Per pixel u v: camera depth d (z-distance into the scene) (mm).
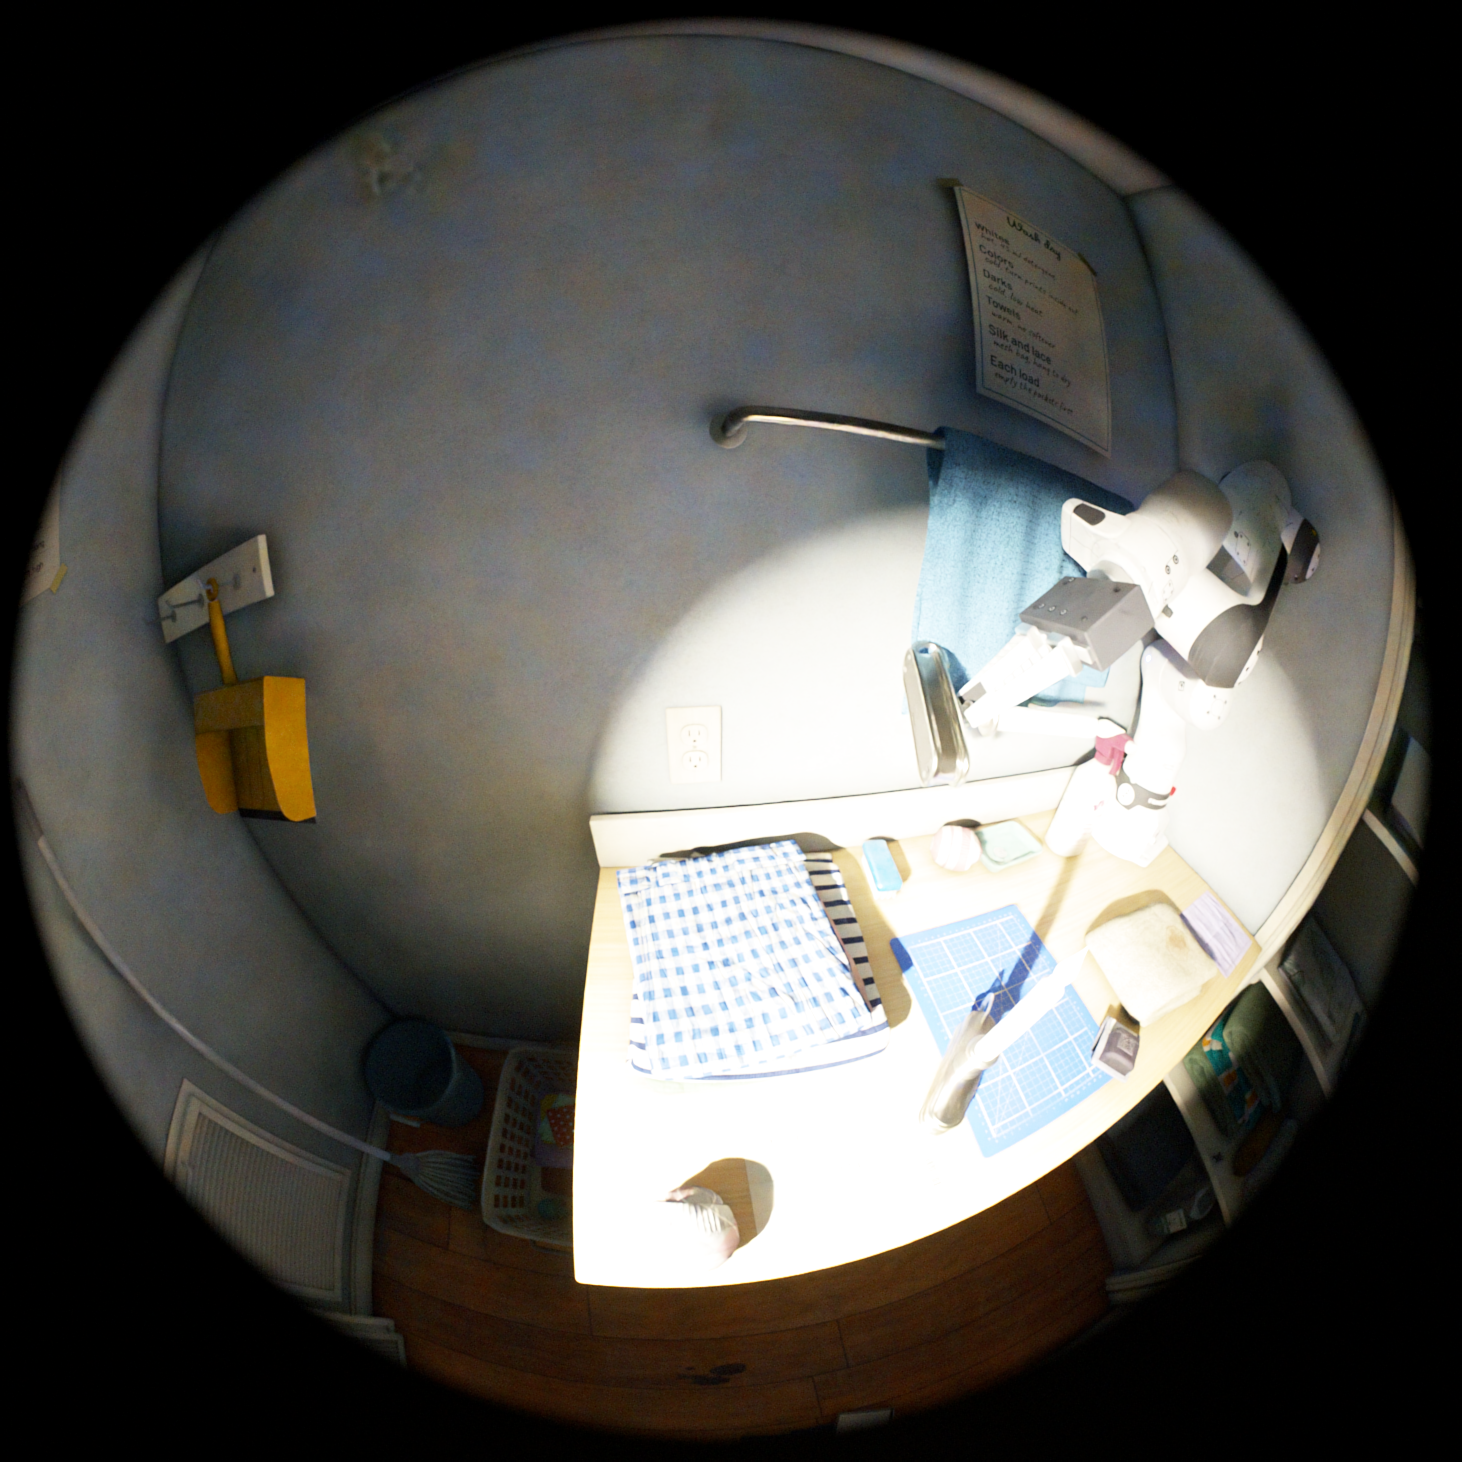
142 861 213
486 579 422
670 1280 135
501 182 156
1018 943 428
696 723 534
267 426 245
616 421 363
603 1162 238
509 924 690
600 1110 286
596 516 410
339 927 678
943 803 614
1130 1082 208
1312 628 181
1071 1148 176
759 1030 303
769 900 448
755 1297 356
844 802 587
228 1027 293
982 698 302
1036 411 355
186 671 355
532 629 458
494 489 377
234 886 452
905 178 185
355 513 350
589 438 368
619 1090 307
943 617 383
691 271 281
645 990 342
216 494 255
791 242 264
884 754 599
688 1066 271
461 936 701
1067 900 477
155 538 215
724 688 522
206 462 219
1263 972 220
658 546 434
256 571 311
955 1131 242
